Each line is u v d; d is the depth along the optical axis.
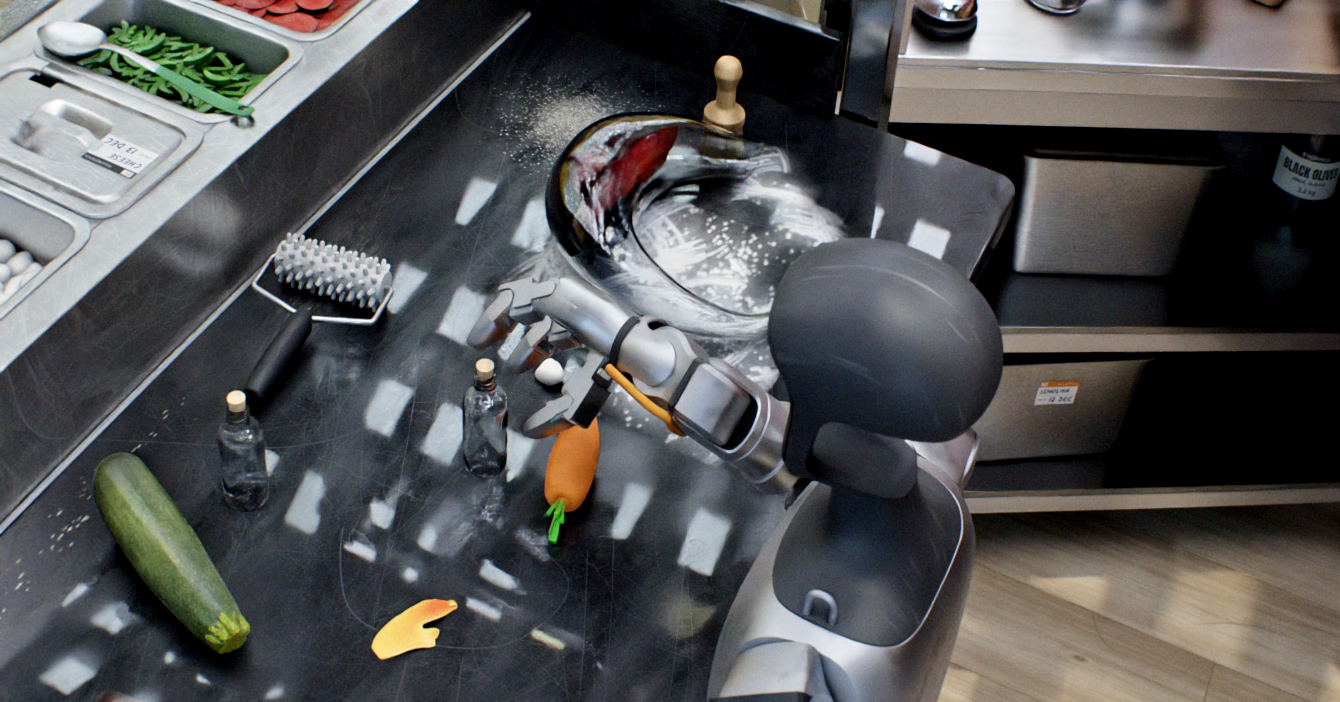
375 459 1.489
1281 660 2.592
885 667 1.036
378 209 1.753
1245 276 2.525
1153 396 2.759
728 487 1.503
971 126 2.756
